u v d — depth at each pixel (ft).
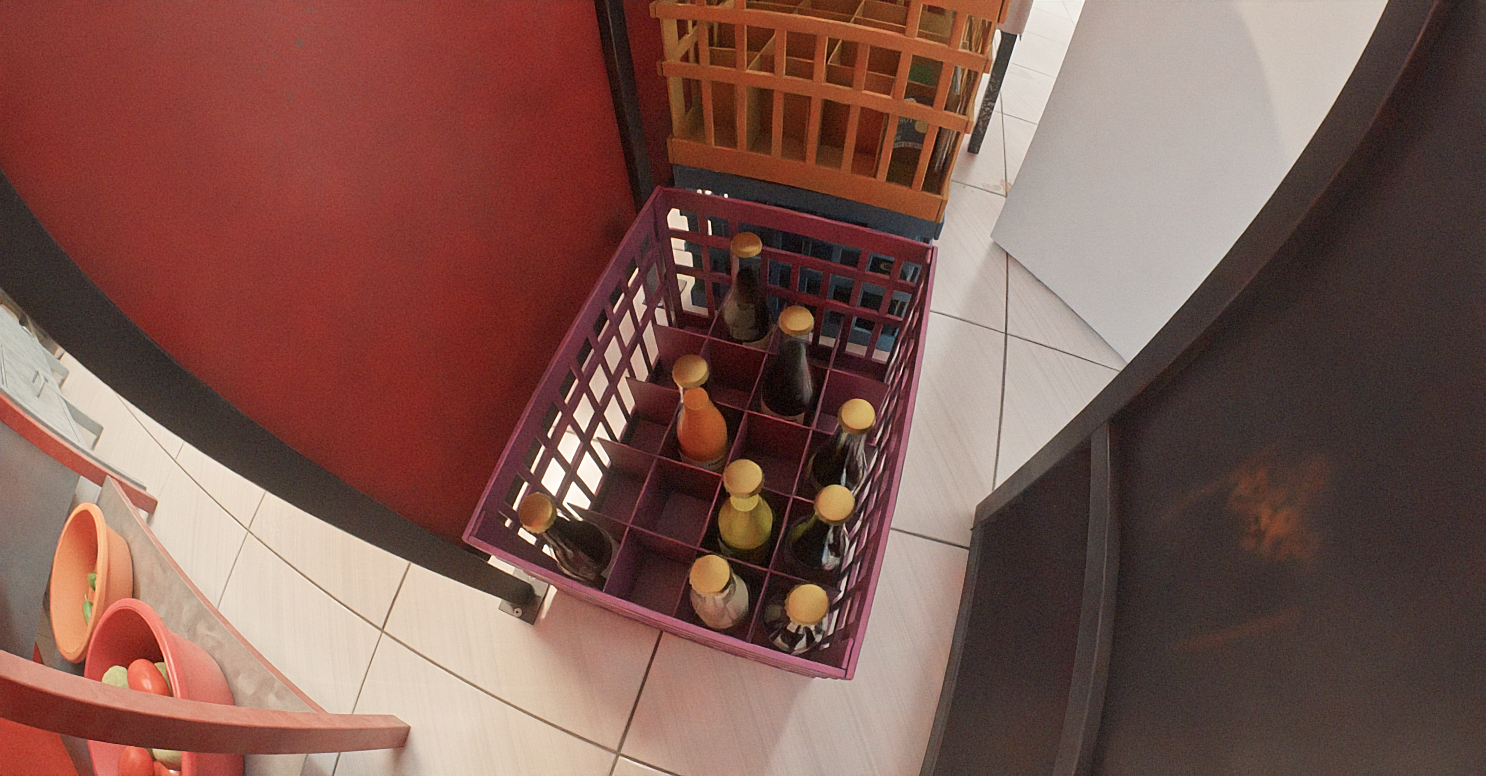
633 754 1.635
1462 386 0.219
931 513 2.057
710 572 1.206
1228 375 0.733
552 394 1.455
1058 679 1.014
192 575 1.811
